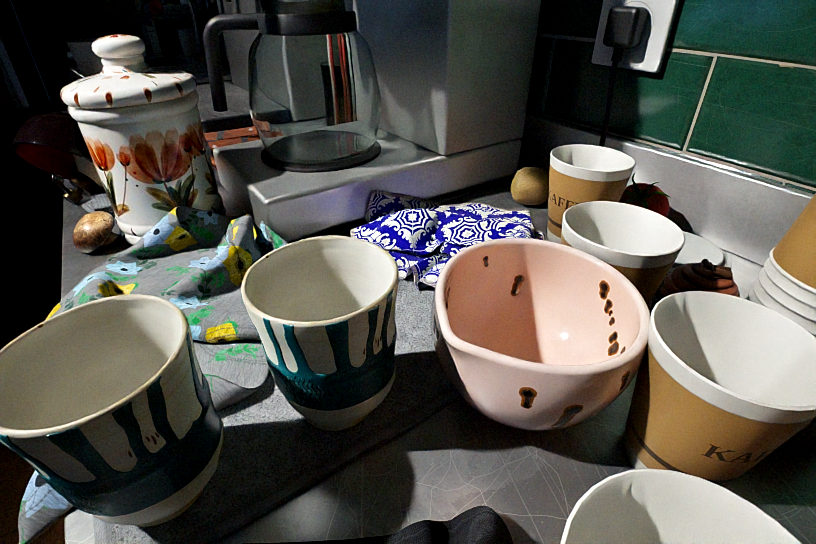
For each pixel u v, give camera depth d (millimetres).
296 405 228
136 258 409
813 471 230
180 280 368
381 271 239
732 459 186
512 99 523
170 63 1929
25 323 1699
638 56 448
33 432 135
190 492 192
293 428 254
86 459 149
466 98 480
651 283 271
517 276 295
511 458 242
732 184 412
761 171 401
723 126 414
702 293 221
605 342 261
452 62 446
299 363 201
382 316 203
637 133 489
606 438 252
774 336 208
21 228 2418
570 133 546
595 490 133
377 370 221
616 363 192
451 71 451
